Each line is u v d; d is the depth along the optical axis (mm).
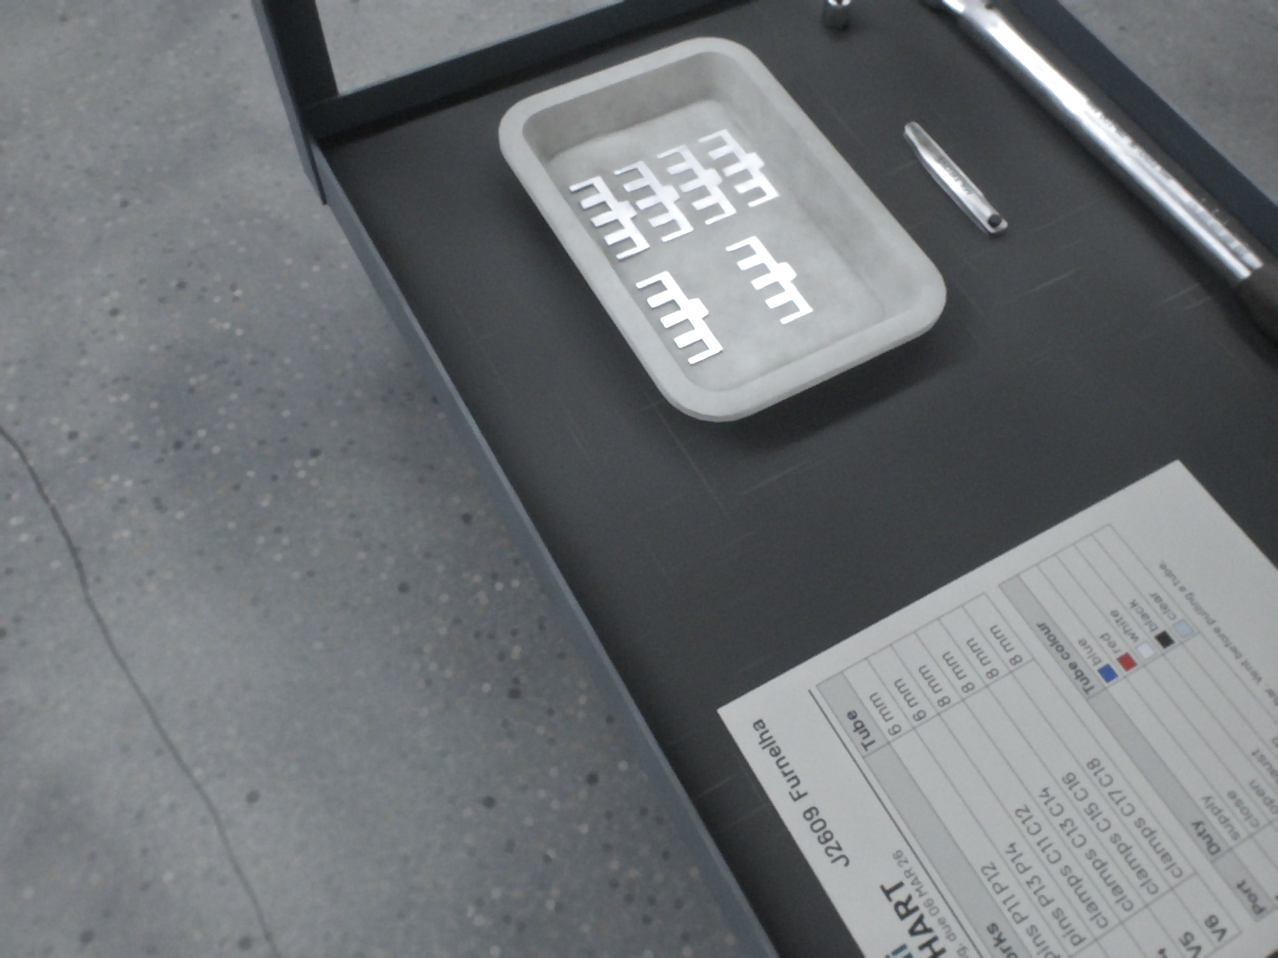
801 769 525
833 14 765
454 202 687
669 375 595
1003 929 494
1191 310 667
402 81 705
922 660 553
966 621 564
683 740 530
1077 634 563
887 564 579
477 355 632
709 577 571
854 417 622
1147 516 598
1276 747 539
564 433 610
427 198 687
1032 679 551
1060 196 708
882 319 651
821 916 495
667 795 517
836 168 672
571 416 615
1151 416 630
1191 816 521
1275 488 610
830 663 551
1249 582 581
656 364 598
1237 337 659
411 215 680
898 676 549
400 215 680
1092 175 718
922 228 691
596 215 681
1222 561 586
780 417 620
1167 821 520
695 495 594
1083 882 505
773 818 514
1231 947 494
